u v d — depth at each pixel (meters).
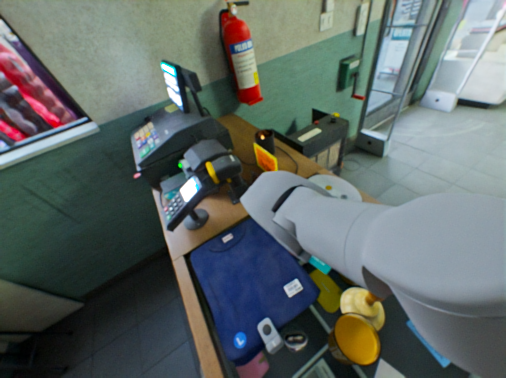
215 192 0.727
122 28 0.812
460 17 1.902
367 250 0.110
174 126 0.792
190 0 0.876
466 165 1.720
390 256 0.094
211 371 0.372
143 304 1.394
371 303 0.332
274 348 0.346
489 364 0.080
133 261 1.540
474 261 0.071
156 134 0.806
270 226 0.220
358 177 1.862
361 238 0.121
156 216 1.421
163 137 0.771
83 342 1.292
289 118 1.583
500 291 0.063
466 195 0.095
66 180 1.003
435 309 0.077
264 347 0.376
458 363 0.093
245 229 0.567
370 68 1.780
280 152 0.837
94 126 0.943
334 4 1.250
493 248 0.071
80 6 0.725
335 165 1.588
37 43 0.719
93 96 0.881
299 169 0.736
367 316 0.349
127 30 0.823
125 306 1.408
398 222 0.105
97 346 1.258
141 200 1.288
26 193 0.945
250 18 1.041
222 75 1.125
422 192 1.611
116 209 1.231
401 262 0.088
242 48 0.950
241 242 0.537
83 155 0.983
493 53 2.165
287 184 0.243
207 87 1.118
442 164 1.780
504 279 0.064
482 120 2.104
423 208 0.102
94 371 1.166
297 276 0.444
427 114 2.375
